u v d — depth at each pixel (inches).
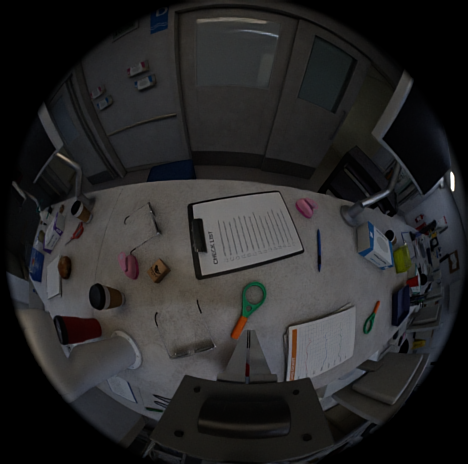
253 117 47.14
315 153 58.93
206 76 28.37
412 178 4.97
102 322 9.17
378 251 12.85
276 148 60.59
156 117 41.06
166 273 12.51
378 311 11.92
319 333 10.73
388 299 12.60
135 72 15.74
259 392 2.67
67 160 5.96
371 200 13.22
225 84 32.28
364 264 14.89
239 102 40.42
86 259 11.69
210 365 9.64
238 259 13.86
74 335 4.00
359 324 11.41
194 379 3.19
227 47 16.24
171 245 13.98
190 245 14.17
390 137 3.56
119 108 29.81
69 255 11.10
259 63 22.87
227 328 11.37
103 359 4.19
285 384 2.86
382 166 50.94
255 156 68.58
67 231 12.48
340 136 91.43
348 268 14.49
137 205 15.55
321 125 42.80
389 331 10.02
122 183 67.94
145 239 13.93
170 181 17.35
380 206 26.44
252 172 75.73
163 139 55.94
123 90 21.98
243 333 7.36
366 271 14.47
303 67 19.66
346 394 5.96
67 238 12.02
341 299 12.87
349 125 73.27
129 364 6.89
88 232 13.21
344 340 10.15
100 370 3.08
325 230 16.32
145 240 13.88
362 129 59.67
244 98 38.53
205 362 9.73
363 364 9.71
